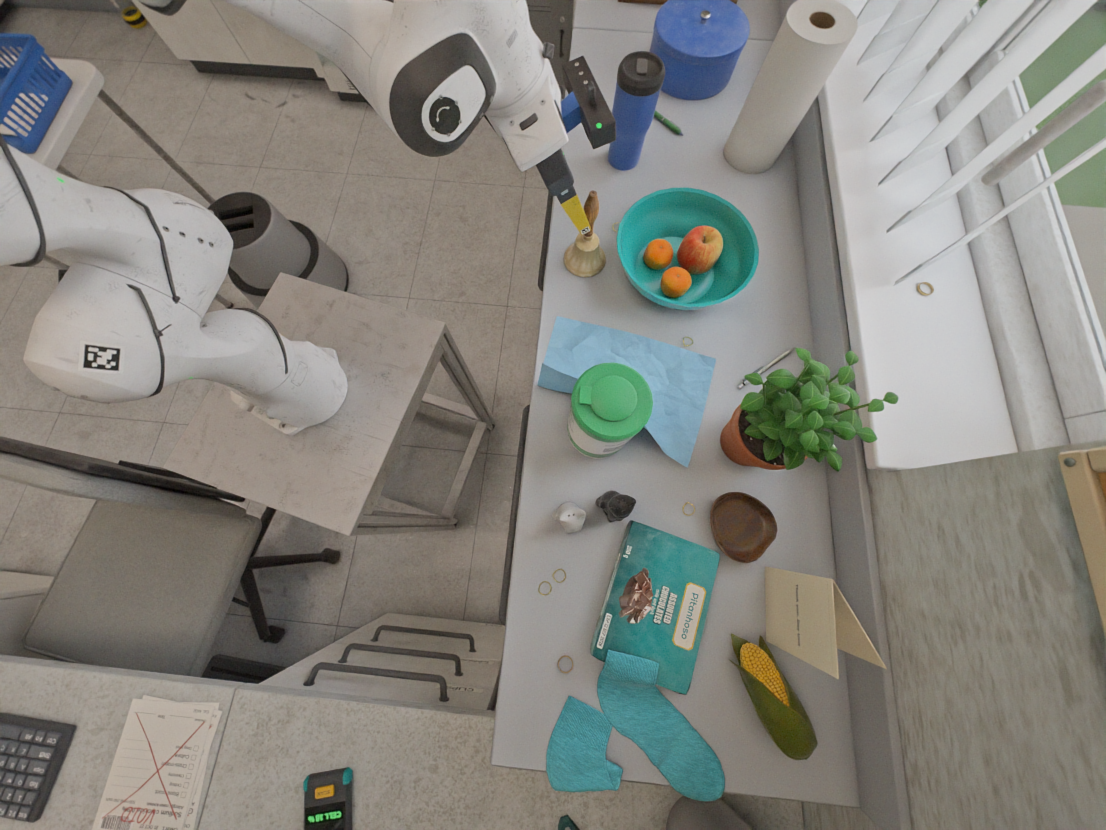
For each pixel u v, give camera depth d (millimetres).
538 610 589
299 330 802
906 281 605
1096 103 347
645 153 833
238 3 332
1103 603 311
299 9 357
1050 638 355
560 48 1824
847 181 659
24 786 637
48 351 373
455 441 1579
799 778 532
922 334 580
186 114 2066
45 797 641
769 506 631
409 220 1877
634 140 752
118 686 693
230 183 1940
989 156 532
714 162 826
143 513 1048
